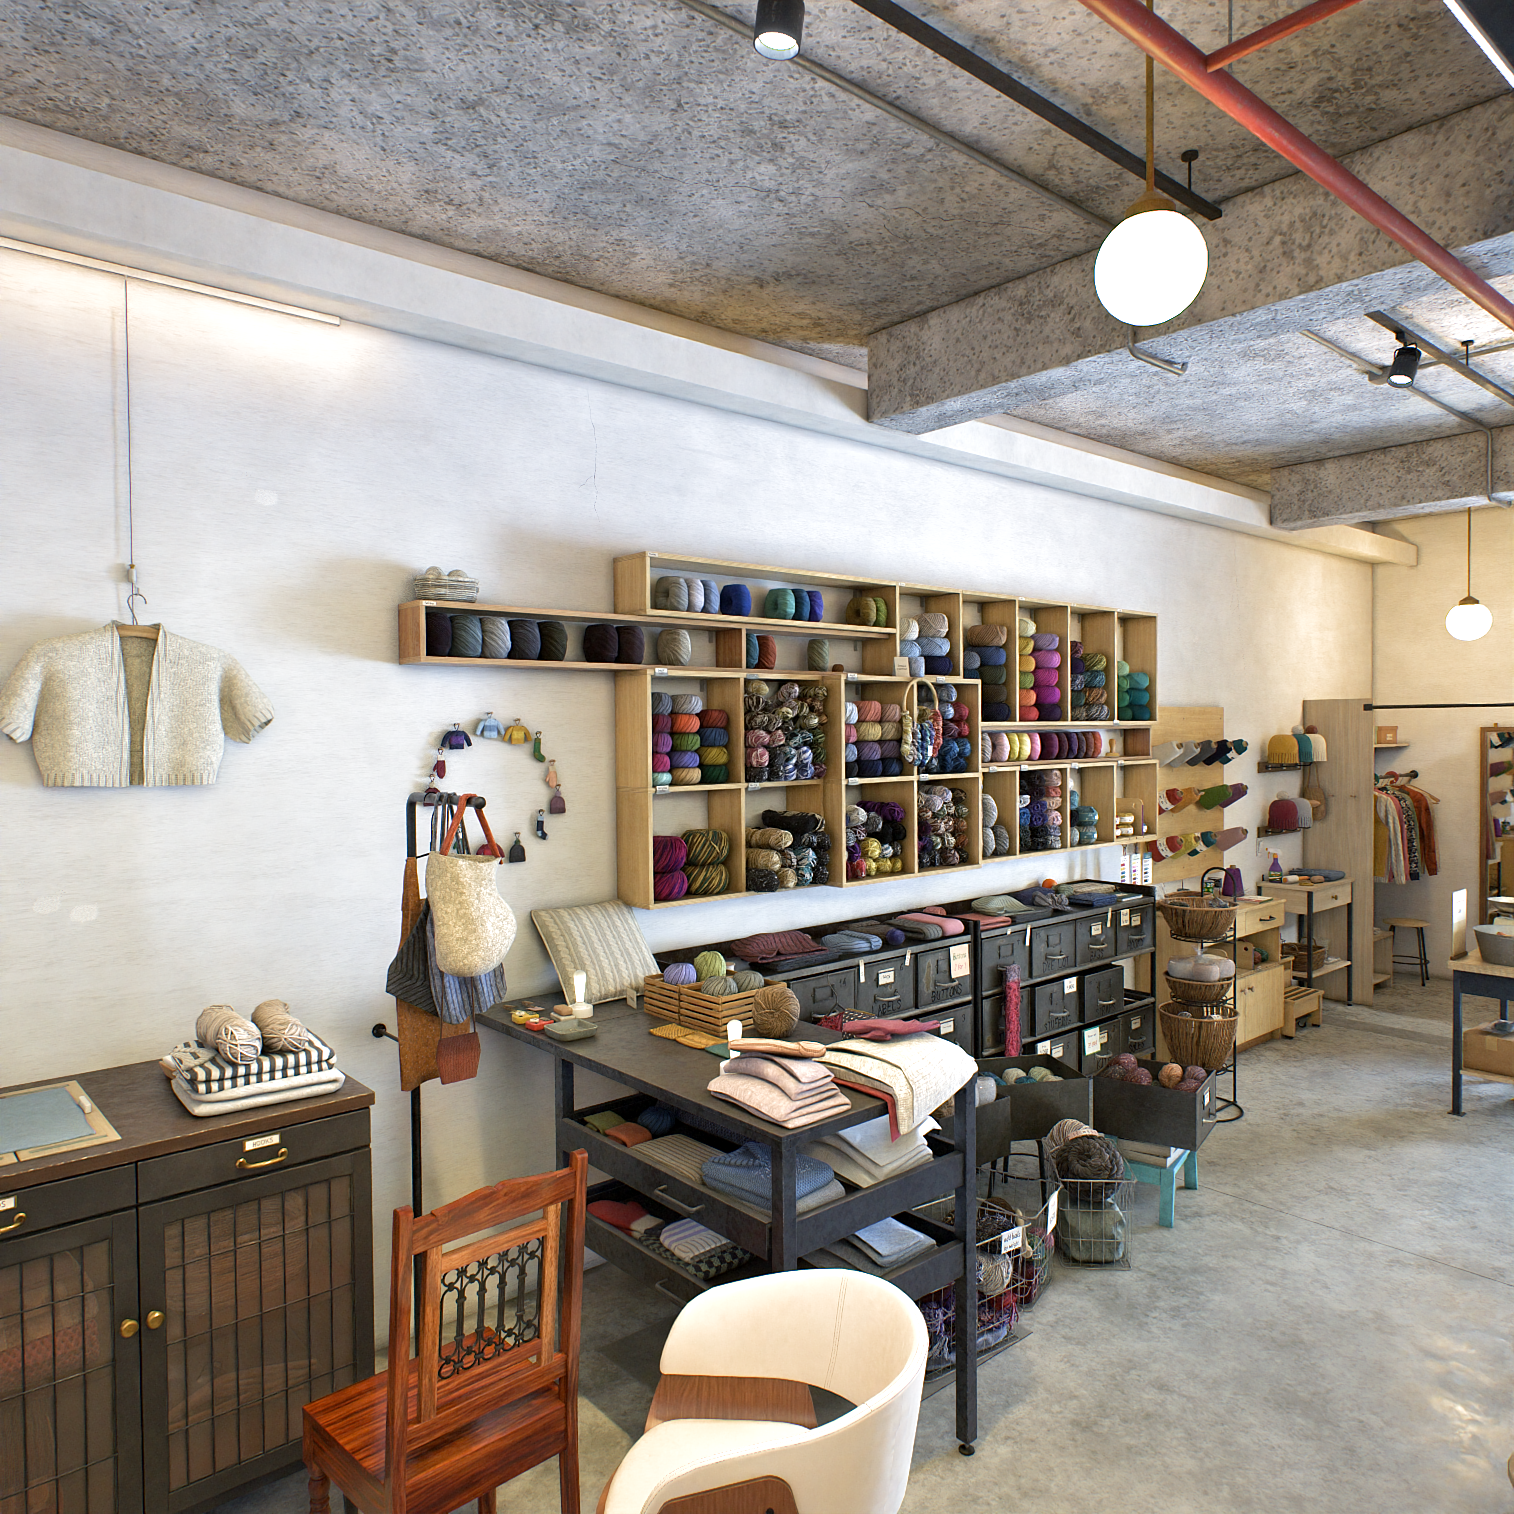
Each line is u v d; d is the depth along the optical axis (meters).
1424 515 8.086
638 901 3.815
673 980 3.398
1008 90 2.417
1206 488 6.065
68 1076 2.766
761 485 4.342
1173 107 2.720
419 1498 2.108
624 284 3.770
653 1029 3.227
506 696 3.622
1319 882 7.114
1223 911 5.230
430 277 3.110
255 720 3.009
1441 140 2.774
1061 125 2.560
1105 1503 2.669
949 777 4.655
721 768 4.005
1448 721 8.050
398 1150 3.398
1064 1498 2.688
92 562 2.842
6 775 2.726
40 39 2.415
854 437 4.627
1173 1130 4.136
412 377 3.400
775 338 4.304
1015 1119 4.213
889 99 2.675
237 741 3.027
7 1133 2.349
